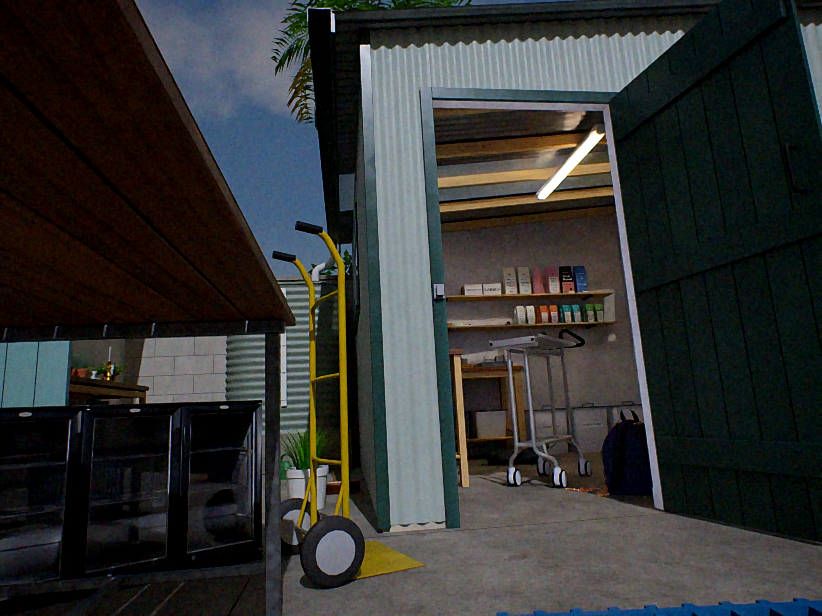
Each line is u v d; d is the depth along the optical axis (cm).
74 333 122.3
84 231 64.7
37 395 250.2
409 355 239.2
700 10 295.4
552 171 475.8
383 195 253.4
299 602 145.0
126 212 59.6
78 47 33.4
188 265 81.0
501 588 147.7
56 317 113.3
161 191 54.7
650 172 245.3
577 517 234.0
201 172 51.0
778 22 185.8
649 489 278.6
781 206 184.9
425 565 173.5
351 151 393.4
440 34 274.3
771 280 188.3
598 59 281.9
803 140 177.7
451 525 225.4
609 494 285.2
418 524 226.2
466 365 529.3
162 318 120.3
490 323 599.6
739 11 201.3
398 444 230.6
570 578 153.1
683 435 225.7
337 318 533.3
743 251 196.9
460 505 277.9
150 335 124.2
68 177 50.6
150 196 55.8
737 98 201.8
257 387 500.6
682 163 227.2
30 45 33.0
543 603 135.0
